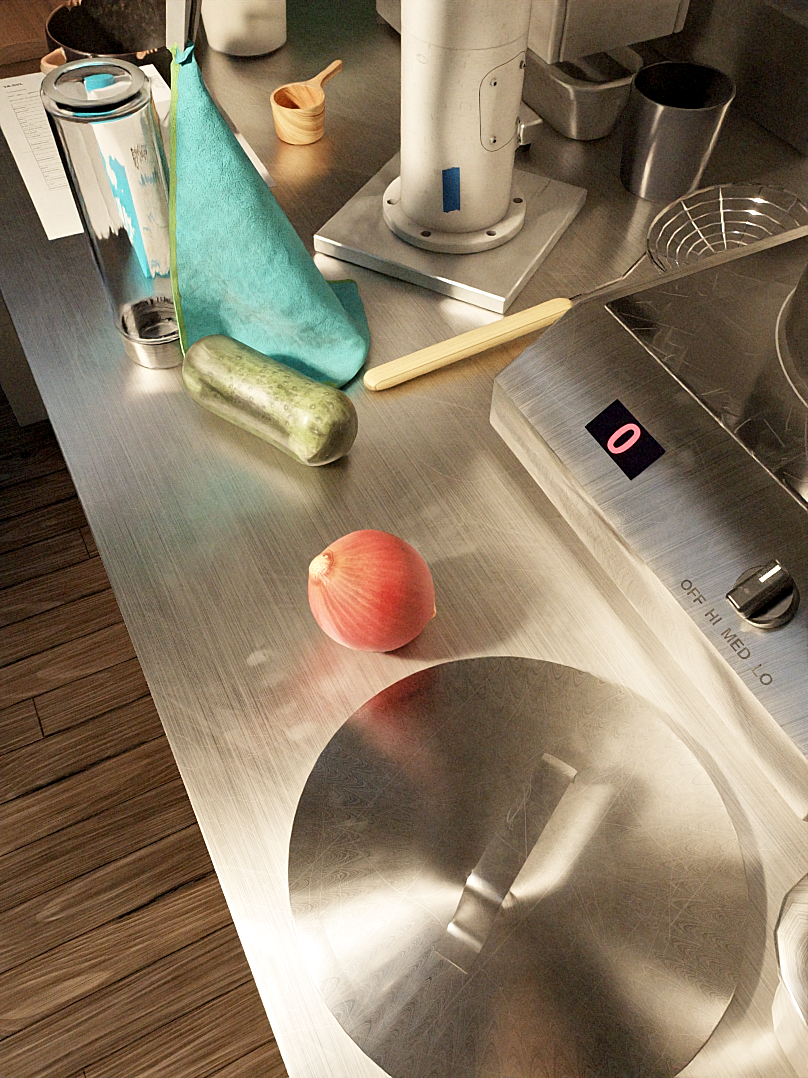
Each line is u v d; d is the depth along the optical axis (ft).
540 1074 1.320
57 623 5.319
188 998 4.123
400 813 1.538
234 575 1.887
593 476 1.804
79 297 2.434
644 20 2.700
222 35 3.195
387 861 1.490
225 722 1.684
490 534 1.962
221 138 1.867
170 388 2.227
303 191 2.757
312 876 1.485
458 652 1.781
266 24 3.180
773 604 1.517
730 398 1.745
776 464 1.642
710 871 1.498
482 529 1.970
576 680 1.711
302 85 2.914
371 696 1.720
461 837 1.511
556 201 2.649
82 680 5.093
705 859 1.509
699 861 1.506
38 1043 4.015
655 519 1.710
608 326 1.892
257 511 1.993
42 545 5.665
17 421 6.316
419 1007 1.367
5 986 4.150
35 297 2.430
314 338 2.217
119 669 5.138
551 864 1.486
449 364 2.294
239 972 4.190
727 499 1.650
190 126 1.851
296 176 2.806
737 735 1.622
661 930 1.435
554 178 2.816
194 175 1.913
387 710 1.668
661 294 1.937
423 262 2.465
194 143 1.870
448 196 2.406
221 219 1.968
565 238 2.627
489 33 2.093
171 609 1.834
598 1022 1.357
